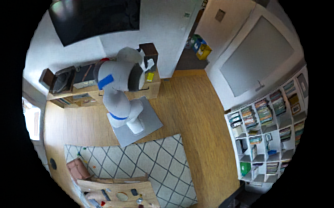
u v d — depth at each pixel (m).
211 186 0.962
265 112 0.839
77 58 0.820
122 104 0.333
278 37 0.433
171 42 1.132
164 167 1.105
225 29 1.553
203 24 2.180
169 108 1.602
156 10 0.692
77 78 0.758
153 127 0.866
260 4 0.428
